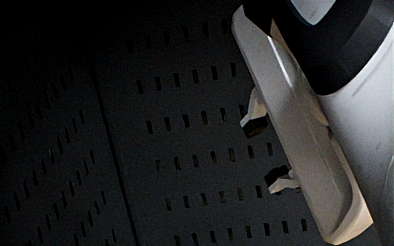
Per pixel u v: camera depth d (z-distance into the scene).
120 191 1.276
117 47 1.196
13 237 0.982
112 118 1.241
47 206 1.065
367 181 0.406
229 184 1.253
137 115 1.233
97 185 1.205
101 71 1.215
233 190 1.256
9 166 0.986
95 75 1.218
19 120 1.016
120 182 1.373
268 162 1.230
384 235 0.379
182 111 1.220
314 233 1.263
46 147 1.074
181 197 1.274
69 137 1.136
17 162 1.004
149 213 1.294
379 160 0.392
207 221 1.283
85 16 1.185
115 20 1.181
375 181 0.395
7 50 1.000
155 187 1.275
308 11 0.462
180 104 1.216
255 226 1.274
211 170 1.249
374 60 0.410
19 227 0.997
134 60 1.200
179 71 1.196
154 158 1.256
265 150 1.223
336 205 0.780
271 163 1.230
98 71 1.215
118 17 1.178
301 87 0.762
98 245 1.192
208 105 1.210
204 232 1.291
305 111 0.786
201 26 1.165
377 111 0.401
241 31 0.817
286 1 0.492
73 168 1.140
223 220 1.278
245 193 1.255
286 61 0.789
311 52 0.435
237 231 1.282
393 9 0.412
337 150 0.752
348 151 0.425
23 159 1.018
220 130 1.222
